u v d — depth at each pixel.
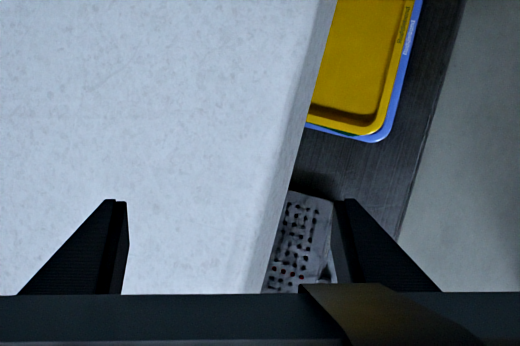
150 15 0.282
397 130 0.877
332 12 0.284
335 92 0.849
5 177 0.306
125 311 0.084
